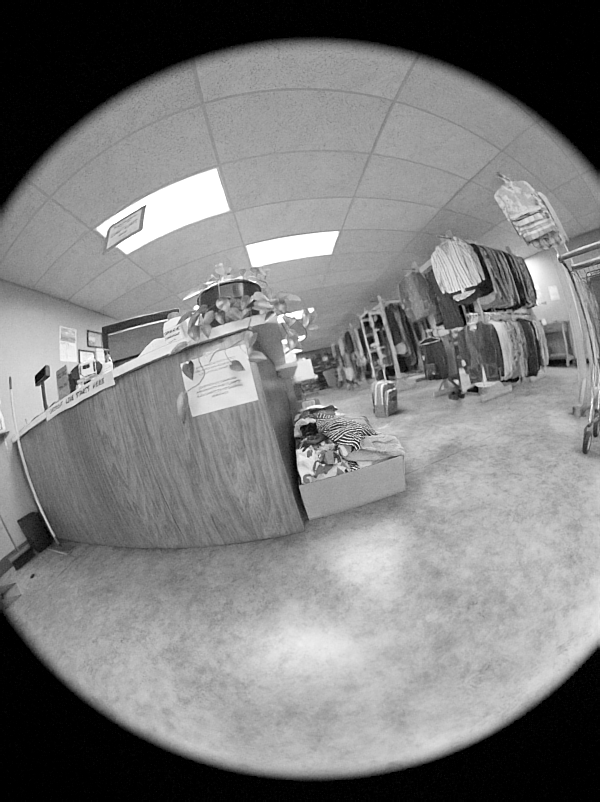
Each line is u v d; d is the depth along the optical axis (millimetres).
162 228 1250
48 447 669
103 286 1509
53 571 374
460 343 2141
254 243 2052
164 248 1531
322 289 4029
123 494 765
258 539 855
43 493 673
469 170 853
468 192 1196
